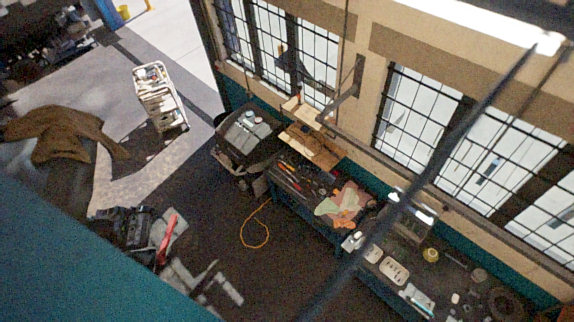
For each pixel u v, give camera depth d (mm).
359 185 3424
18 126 1977
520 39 722
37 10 2659
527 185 2071
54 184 1776
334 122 3030
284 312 3523
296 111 3152
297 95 3111
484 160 2068
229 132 3644
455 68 1836
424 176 518
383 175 3061
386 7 1916
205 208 4367
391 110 2475
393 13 1908
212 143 5049
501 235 1768
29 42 4326
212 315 1770
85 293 744
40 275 622
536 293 2548
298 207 4008
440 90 2043
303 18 2487
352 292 3594
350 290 3609
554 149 1754
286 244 3982
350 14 2135
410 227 2943
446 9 801
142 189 4627
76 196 1854
